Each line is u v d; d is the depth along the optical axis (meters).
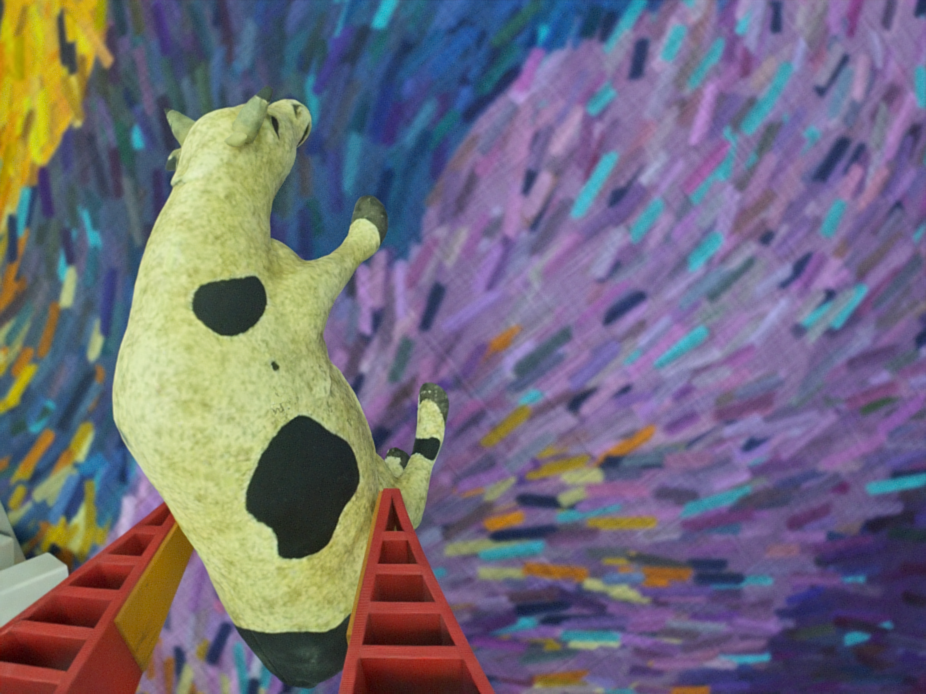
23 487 0.272
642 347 0.258
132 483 0.270
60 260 0.261
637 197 0.252
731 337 0.256
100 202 0.258
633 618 0.269
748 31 0.243
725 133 0.248
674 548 0.266
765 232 0.251
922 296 0.252
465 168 0.253
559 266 0.255
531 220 0.254
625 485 0.264
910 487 0.260
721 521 0.264
